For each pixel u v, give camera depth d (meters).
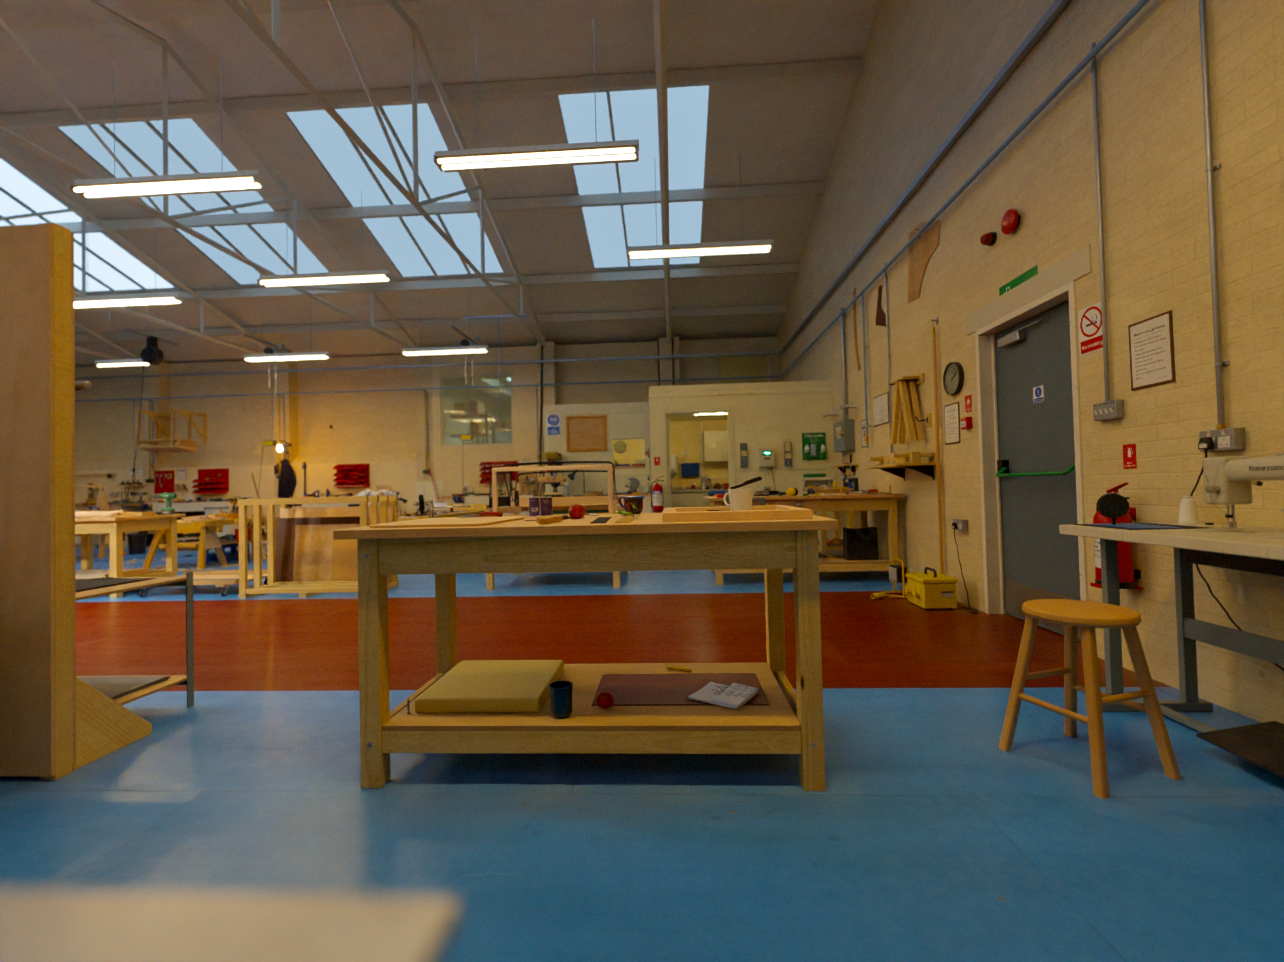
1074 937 1.164
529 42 6.082
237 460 12.163
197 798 1.787
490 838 1.544
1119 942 1.148
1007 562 3.927
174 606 5.010
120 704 2.164
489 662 2.322
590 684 2.173
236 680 2.934
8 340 1.951
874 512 6.225
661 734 1.782
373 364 12.167
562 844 1.510
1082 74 2.977
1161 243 2.527
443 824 1.614
